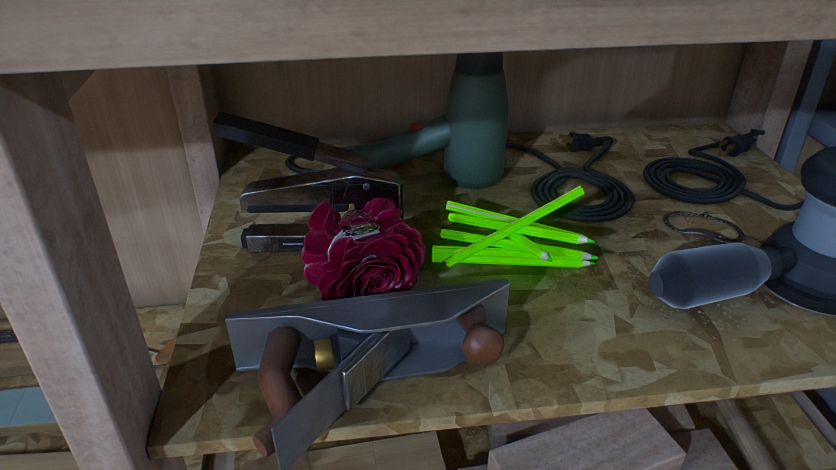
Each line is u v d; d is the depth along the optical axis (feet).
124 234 3.231
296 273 2.200
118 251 3.281
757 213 2.527
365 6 0.992
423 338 1.886
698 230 2.380
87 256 1.334
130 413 1.514
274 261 2.260
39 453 2.589
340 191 2.173
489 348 1.710
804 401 2.962
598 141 2.989
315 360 1.832
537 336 1.932
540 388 1.756
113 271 1.474
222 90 2.889
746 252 1.961
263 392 1.606
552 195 2.613
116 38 0.971
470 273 2.199
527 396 1.732
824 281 1.983
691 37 1.089
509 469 2.310
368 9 0.996
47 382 1.329
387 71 2.939
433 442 2.562
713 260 1.924
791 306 2.046
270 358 1.660
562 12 1.037
